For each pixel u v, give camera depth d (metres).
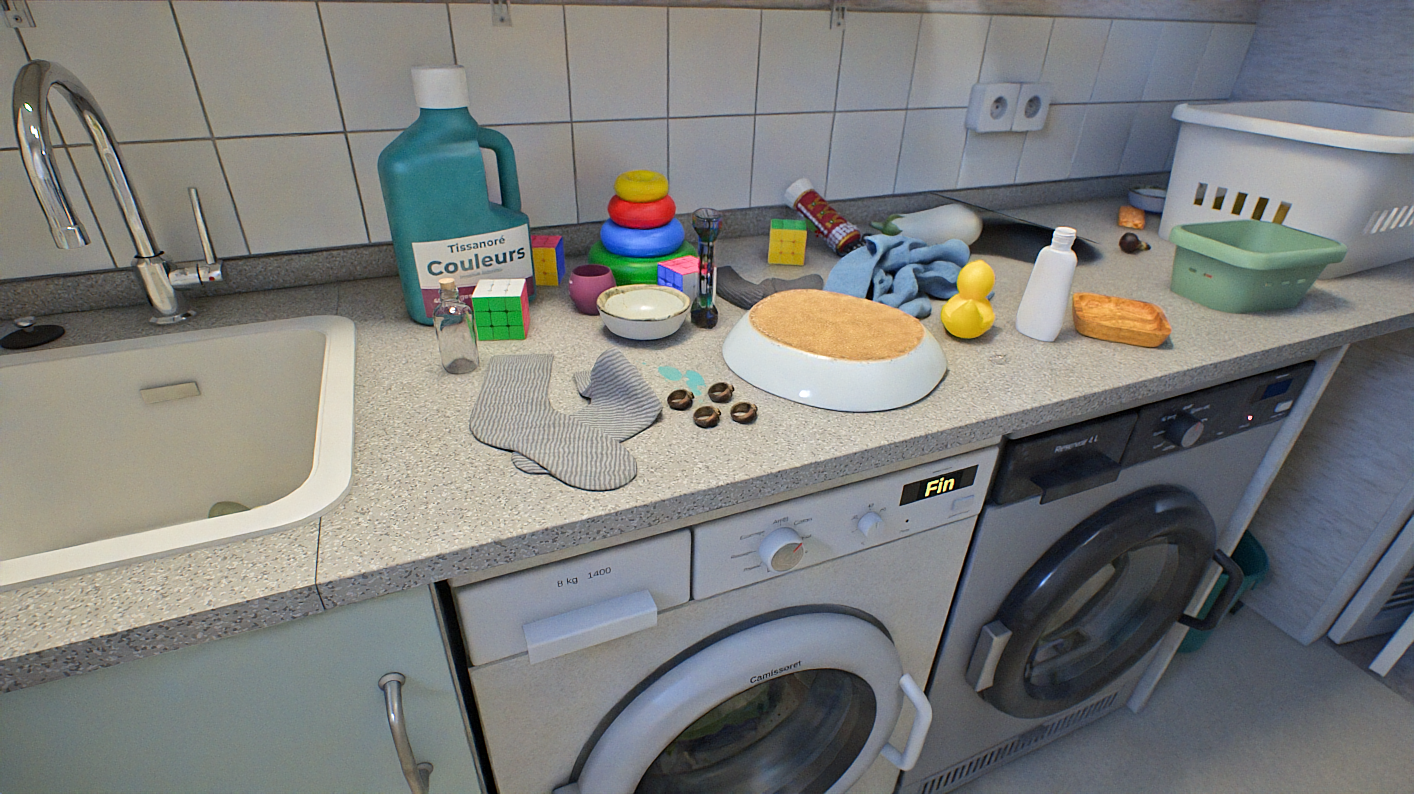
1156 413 0.869
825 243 1.161
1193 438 0.898
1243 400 0.947
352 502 0.548
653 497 0.563
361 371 0.736
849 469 0.636
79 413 0.764
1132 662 1.157
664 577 0.654
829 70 1.102
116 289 0.858
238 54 0.800
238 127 0.833
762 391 0.718
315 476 0.565
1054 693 1.116
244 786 0.554
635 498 0.561
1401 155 0.950
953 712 1.075
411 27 0.854
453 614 0.776
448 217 0.781
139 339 0.775
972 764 1.222
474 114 0.930
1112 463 0.854
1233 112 1.240
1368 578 1.476
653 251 0.926
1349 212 0.999
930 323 0.881
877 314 0.782
